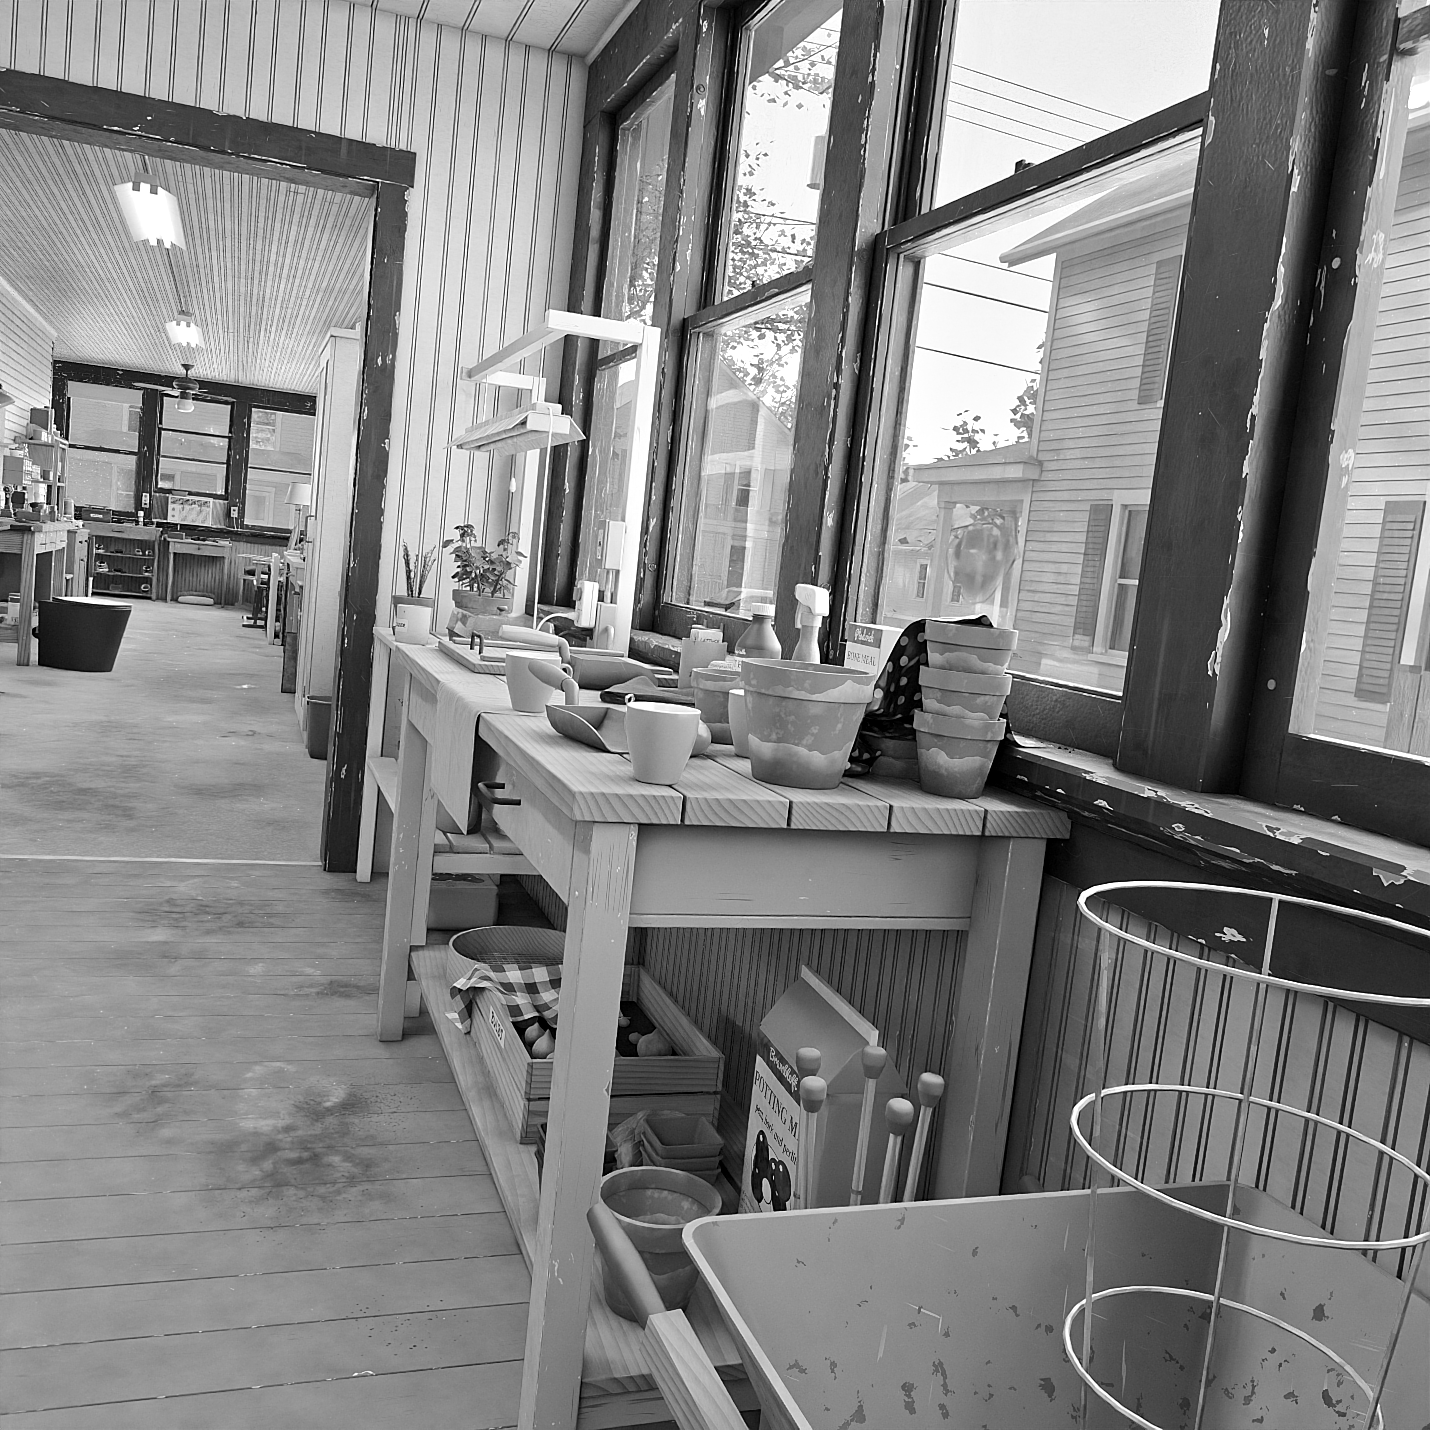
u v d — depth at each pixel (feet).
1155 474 4.859
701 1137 6.166
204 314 34.577
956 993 5.892
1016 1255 3.618
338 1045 9.321
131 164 19.980
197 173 20.092
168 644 35.196
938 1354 3.459
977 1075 5.153
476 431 12.023
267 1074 8.707
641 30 11.869
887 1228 3.515
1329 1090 3.916
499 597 12.625
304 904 12.662
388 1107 8.407
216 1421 5.333
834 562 7.633
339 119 13.005
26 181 21.814
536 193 13.728
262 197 21.168
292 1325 6.023
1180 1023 4.533
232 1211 6.951
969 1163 5.181
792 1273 3.392
